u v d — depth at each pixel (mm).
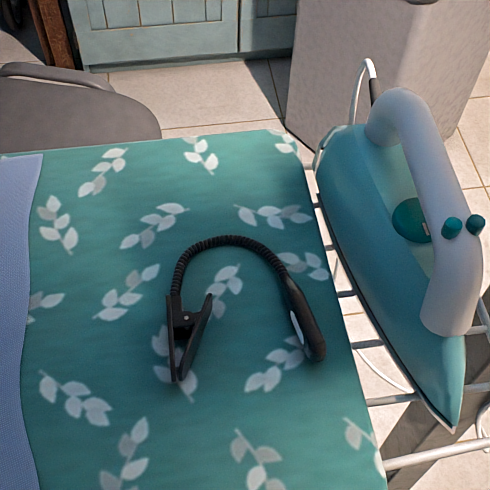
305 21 1557
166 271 573
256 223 603
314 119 1746
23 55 2038
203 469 481
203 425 498
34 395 509
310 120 1763
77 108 1250
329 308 556
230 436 494
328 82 1613
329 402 510
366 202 551
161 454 486
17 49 2052
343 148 584
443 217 460
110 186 624
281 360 529
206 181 629
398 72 1408
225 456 486
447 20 1354
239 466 482
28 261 575
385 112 537
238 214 608
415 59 1376
